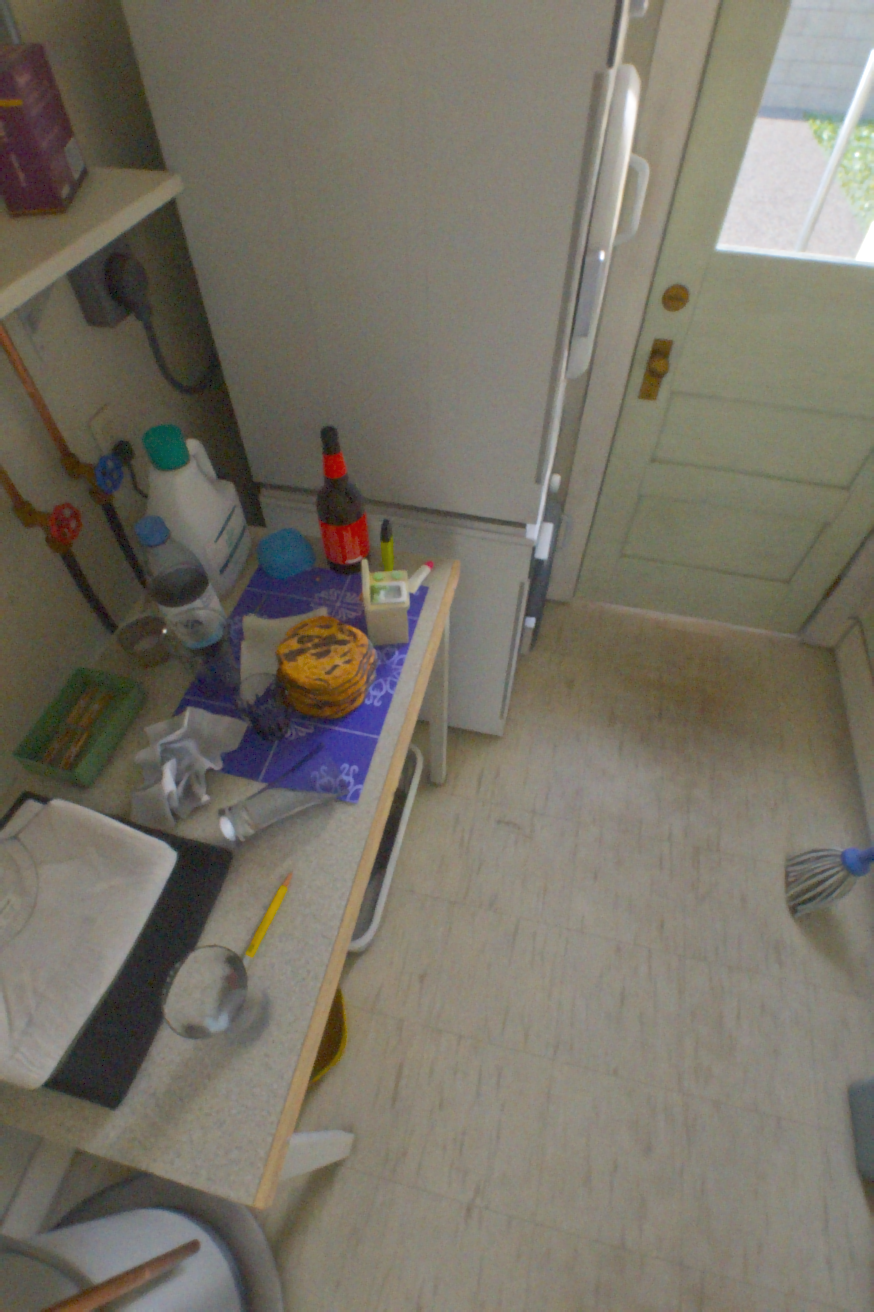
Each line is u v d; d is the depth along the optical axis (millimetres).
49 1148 1264
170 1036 728
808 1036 1498
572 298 932
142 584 1223
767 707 2070
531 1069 1460
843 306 1413
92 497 1016
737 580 2107
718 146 1245
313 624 991
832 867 1560
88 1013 688
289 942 792
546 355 1008
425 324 1013
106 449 1091
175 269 1185
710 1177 1337
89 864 781
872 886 1715
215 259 1006
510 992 1559
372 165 855
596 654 2202
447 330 1013
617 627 2277
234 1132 673
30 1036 661
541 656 2196
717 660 2187
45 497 985
